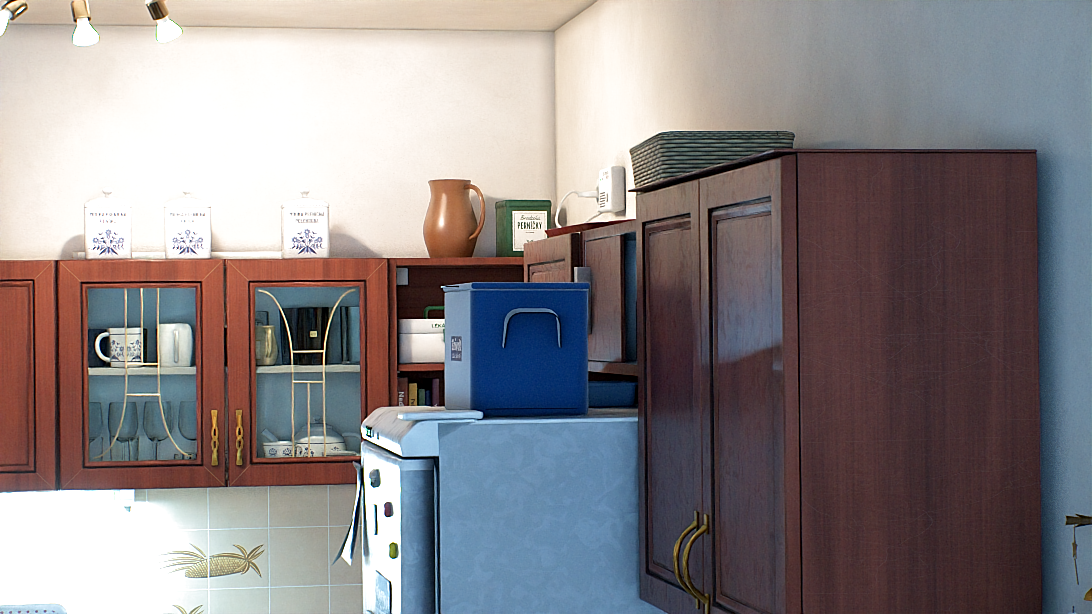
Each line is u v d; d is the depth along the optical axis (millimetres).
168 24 4889
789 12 3824
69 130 5729
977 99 2978
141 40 5764
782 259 2679
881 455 2695
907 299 2702
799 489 2678
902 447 2700
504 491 3443
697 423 3088
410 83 5887
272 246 5819
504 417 3526
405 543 3415
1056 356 2731
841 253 2688
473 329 3528
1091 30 2623
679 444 3218
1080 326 2661
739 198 2863
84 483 5418
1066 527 2707
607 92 5296
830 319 2685
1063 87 2703
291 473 5507
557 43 5913
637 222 3445
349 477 5532
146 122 5764
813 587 2679
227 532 5787
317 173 5842
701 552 3073
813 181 2683
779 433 2695
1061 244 2713
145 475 5444
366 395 5548
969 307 2716
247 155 5810
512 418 3486
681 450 3206
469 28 5872
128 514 5742
